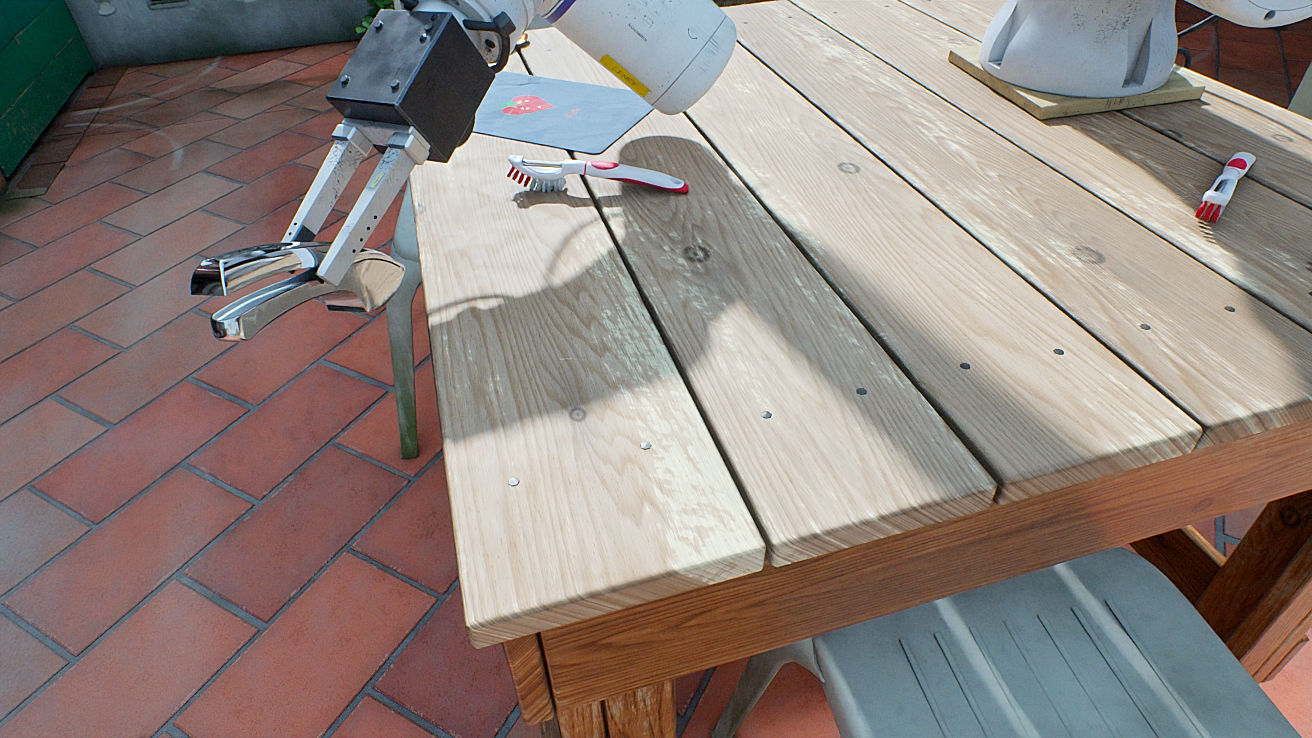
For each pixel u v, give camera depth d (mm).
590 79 962
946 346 543
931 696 726
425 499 1497
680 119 859
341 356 1845
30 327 1976
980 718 710
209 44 3532
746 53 1015
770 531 427
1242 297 576
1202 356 527
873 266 623
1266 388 501
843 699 726
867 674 741
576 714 533
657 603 443
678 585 417
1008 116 838
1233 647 889
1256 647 869
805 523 430
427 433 1637
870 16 1119
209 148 2784
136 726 1175
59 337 1939
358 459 1585
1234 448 526
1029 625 780
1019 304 578
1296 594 804
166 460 1600
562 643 440
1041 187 714
